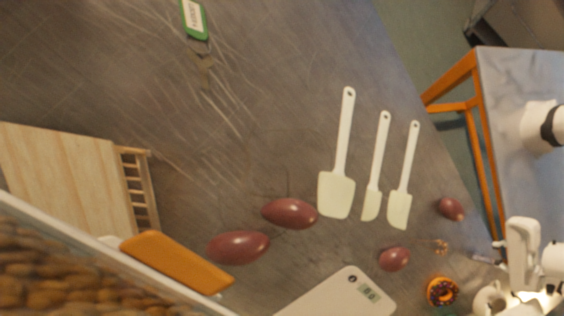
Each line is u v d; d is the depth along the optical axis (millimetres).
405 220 560
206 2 315
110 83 291
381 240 546
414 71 1211
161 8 297
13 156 230
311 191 442
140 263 174
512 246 525
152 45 301
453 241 668
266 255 429
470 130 1368
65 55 270
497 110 703
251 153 381
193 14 310
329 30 394
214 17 322
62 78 273
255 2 340
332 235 483
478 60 626
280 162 405
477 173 1620
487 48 630
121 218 278
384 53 447
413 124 508
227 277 220
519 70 708
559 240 1105
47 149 239
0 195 129
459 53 1319
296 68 383
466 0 1261
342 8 395
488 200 1588
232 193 381
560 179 977
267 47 359
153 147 323
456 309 752
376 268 558
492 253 776
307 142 418
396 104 484
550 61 769
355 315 544
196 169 352
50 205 249
